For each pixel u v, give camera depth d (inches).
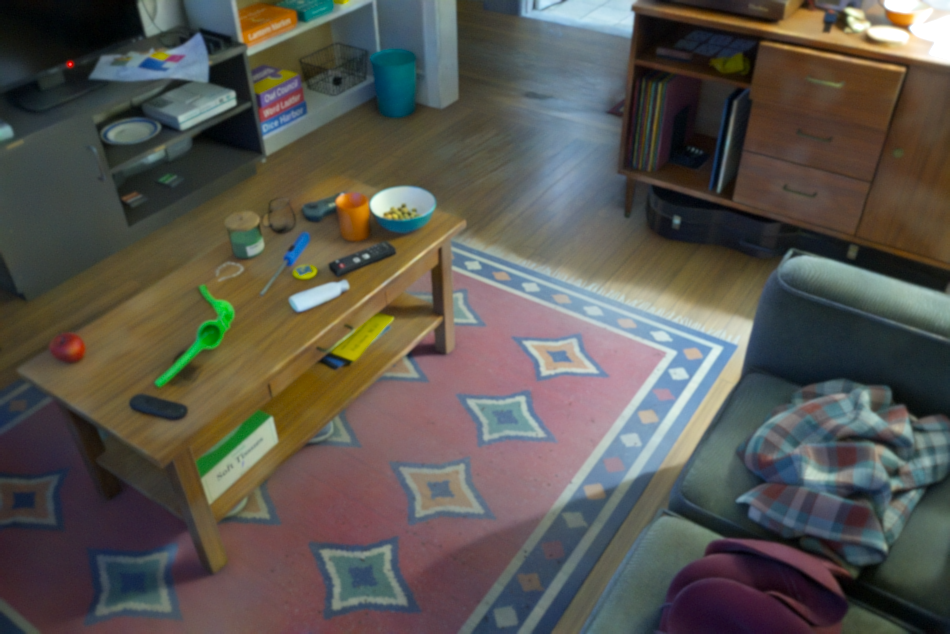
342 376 83.31
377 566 72.33
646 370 91.52
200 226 117.00
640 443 83.07
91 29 104.37
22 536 75.51
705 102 116.35
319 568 72.28
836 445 56.34
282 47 140.63
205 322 68.86
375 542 74.31
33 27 98.28
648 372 91.26
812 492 54.08
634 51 101.10
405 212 84.63
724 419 64.65
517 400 88.19
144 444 61.43
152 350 69.85
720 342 95.01
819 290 64.51
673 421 85.37
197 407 64.40
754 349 70.65
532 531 74.94
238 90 121.48
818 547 53.32
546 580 70.94
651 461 81.19
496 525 75.53
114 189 106.62
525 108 145.69
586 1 190.23
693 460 61.66
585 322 98.30
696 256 108.99
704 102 116.43
